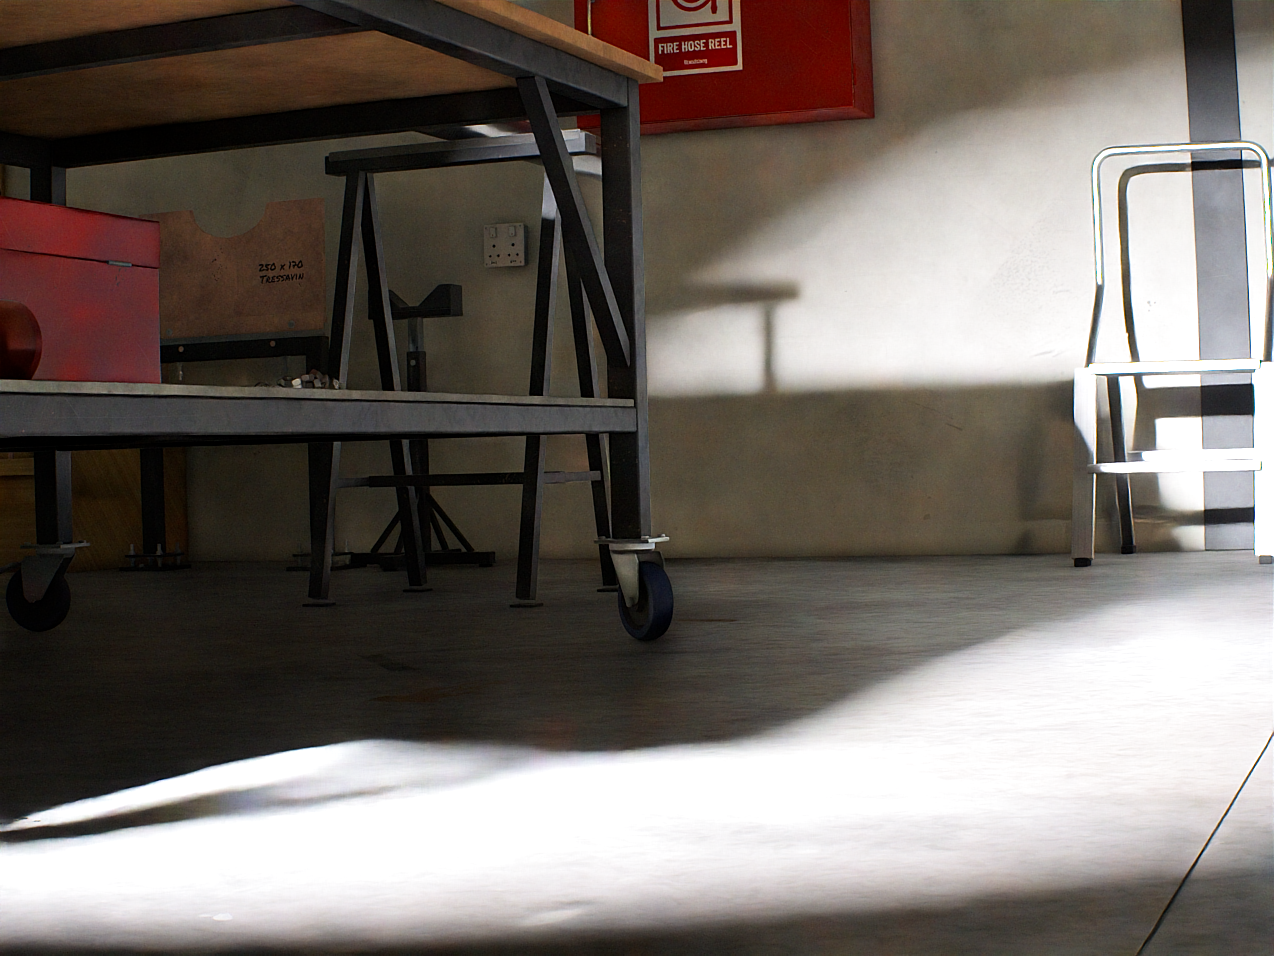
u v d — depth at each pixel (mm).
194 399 2266
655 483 6152
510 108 3527
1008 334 5791
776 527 6030
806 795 1854
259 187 6585
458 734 2332
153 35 2878
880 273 5912
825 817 1738
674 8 5875
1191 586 4280
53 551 3853
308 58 3193
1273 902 1328
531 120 3186
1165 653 2957
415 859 1598
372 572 5765
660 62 5892
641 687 2762
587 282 3363
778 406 6021
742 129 6041
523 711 2532
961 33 5816
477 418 2914
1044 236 5750
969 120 5815
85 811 1831
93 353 2933
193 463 6685
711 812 1781
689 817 1760
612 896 1447
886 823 1698
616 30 5935
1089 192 5704
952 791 1844
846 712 2433
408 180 6406
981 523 5827
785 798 1841
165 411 2213
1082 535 5108
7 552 6201
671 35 5879
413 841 1675
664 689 2731
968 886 1437
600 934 1330
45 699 2738
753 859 1567
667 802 1840
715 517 6091
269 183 6573
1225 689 2500
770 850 1600
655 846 1632
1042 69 5740
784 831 1680
